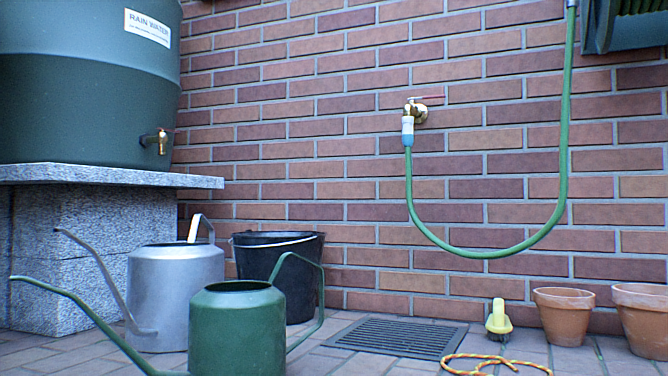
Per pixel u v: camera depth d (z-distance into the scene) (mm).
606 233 1147
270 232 1466
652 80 1123
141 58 1270
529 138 1227
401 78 1376
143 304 1016
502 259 1242
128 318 896
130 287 1042
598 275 1150
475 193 1277
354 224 1421
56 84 1145
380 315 1356
